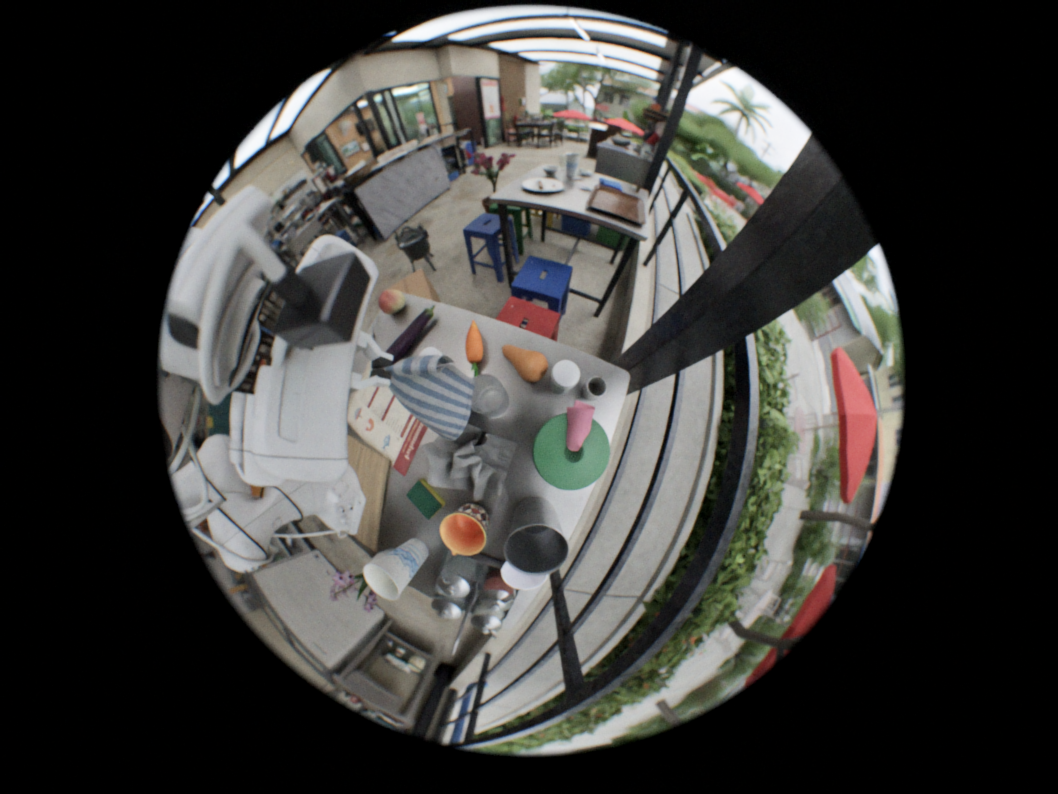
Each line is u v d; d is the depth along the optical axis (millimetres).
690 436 1104
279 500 125
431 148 1275
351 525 306
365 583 175
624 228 623
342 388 105
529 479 380
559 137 3608
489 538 341
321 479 74
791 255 62
